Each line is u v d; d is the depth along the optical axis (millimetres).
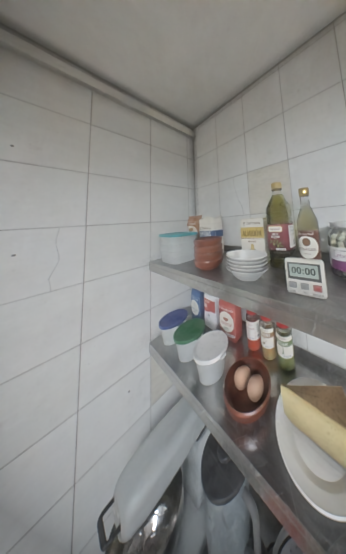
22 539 354
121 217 583
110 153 578
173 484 507
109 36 456
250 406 353
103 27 434
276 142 565
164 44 486
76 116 512
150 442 462
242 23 449
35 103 443
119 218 577
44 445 391
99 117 563
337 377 407
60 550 393
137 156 655
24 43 425
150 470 412
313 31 481
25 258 400
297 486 239
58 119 477
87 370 467
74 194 487
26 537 358
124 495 380
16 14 396
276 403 361
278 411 333
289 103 538
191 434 502
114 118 601
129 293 576
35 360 395
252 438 306
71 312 454
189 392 401
